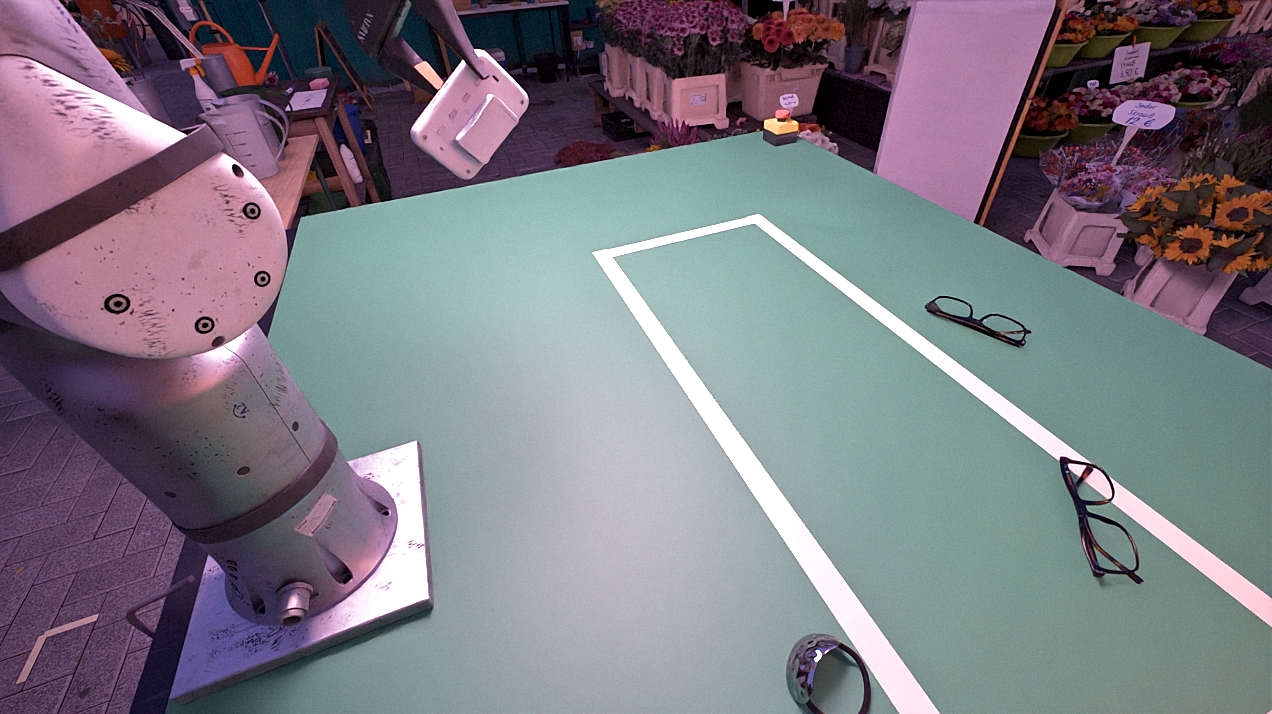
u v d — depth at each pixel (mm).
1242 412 647
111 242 245
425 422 694
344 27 5471
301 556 464
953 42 2222
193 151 269
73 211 229
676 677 450
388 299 929
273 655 461
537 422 685
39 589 1497
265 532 432
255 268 308
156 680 469
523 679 454
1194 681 431
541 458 639
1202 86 3829
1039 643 458
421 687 452
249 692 455
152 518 1665
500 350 804
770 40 2995
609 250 1030
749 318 839
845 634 470
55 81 224
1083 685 432
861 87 3806
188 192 269
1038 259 937
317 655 476
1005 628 468
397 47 563
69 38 234
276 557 451
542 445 655
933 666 448
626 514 574
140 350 266
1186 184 1890
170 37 7937
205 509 398
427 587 503
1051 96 4038
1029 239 2709
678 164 1367
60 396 326
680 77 3224
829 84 4106
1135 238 1971
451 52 5947
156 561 1550
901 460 614
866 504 571
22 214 221
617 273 962
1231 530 530
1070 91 3953
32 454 1898
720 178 1283
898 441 636
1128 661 444
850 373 731
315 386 759
